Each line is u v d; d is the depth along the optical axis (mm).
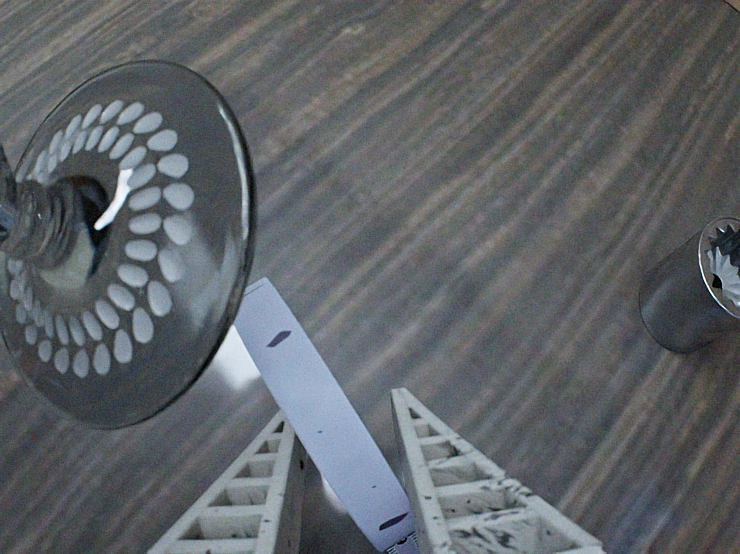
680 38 275
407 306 216
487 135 243
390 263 221
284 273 218
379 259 222
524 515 81
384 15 265
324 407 121
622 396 207
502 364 210
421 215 228
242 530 91
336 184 232
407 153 238
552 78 256
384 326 213
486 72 255
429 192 232
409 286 218
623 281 223
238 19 261
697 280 176
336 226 226
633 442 201
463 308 216
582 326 216
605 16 275
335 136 239
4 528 179
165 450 195
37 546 179
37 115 241
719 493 194
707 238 179
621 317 217
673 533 189
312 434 119
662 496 194
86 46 255
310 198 229
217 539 82
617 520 191
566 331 215
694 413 205
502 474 95
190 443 196
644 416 204
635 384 208
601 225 231
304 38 258
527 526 81
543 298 219
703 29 280
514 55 260
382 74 252
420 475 99
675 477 196
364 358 209
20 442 191
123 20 261
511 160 239
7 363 201
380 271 220
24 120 240
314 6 265
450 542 77
